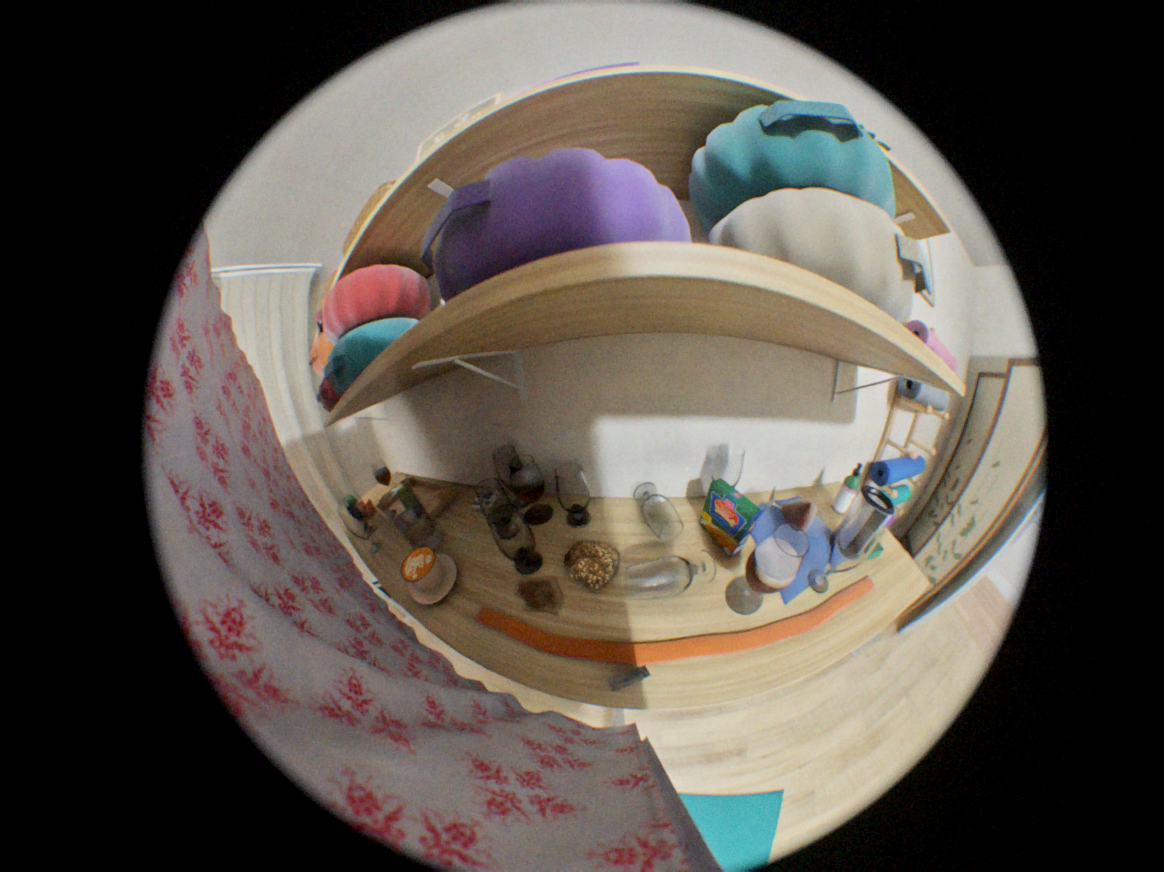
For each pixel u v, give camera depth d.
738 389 0.385
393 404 0.624
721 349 0.356
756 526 0.373
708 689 0.113
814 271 0.061
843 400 0.290
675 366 0.398
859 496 0.174
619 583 0.330
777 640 0.134
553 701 0.421
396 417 0.655
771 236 0.071
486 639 0.213
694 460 0.488
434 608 0.244
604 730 0.102
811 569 0.210
